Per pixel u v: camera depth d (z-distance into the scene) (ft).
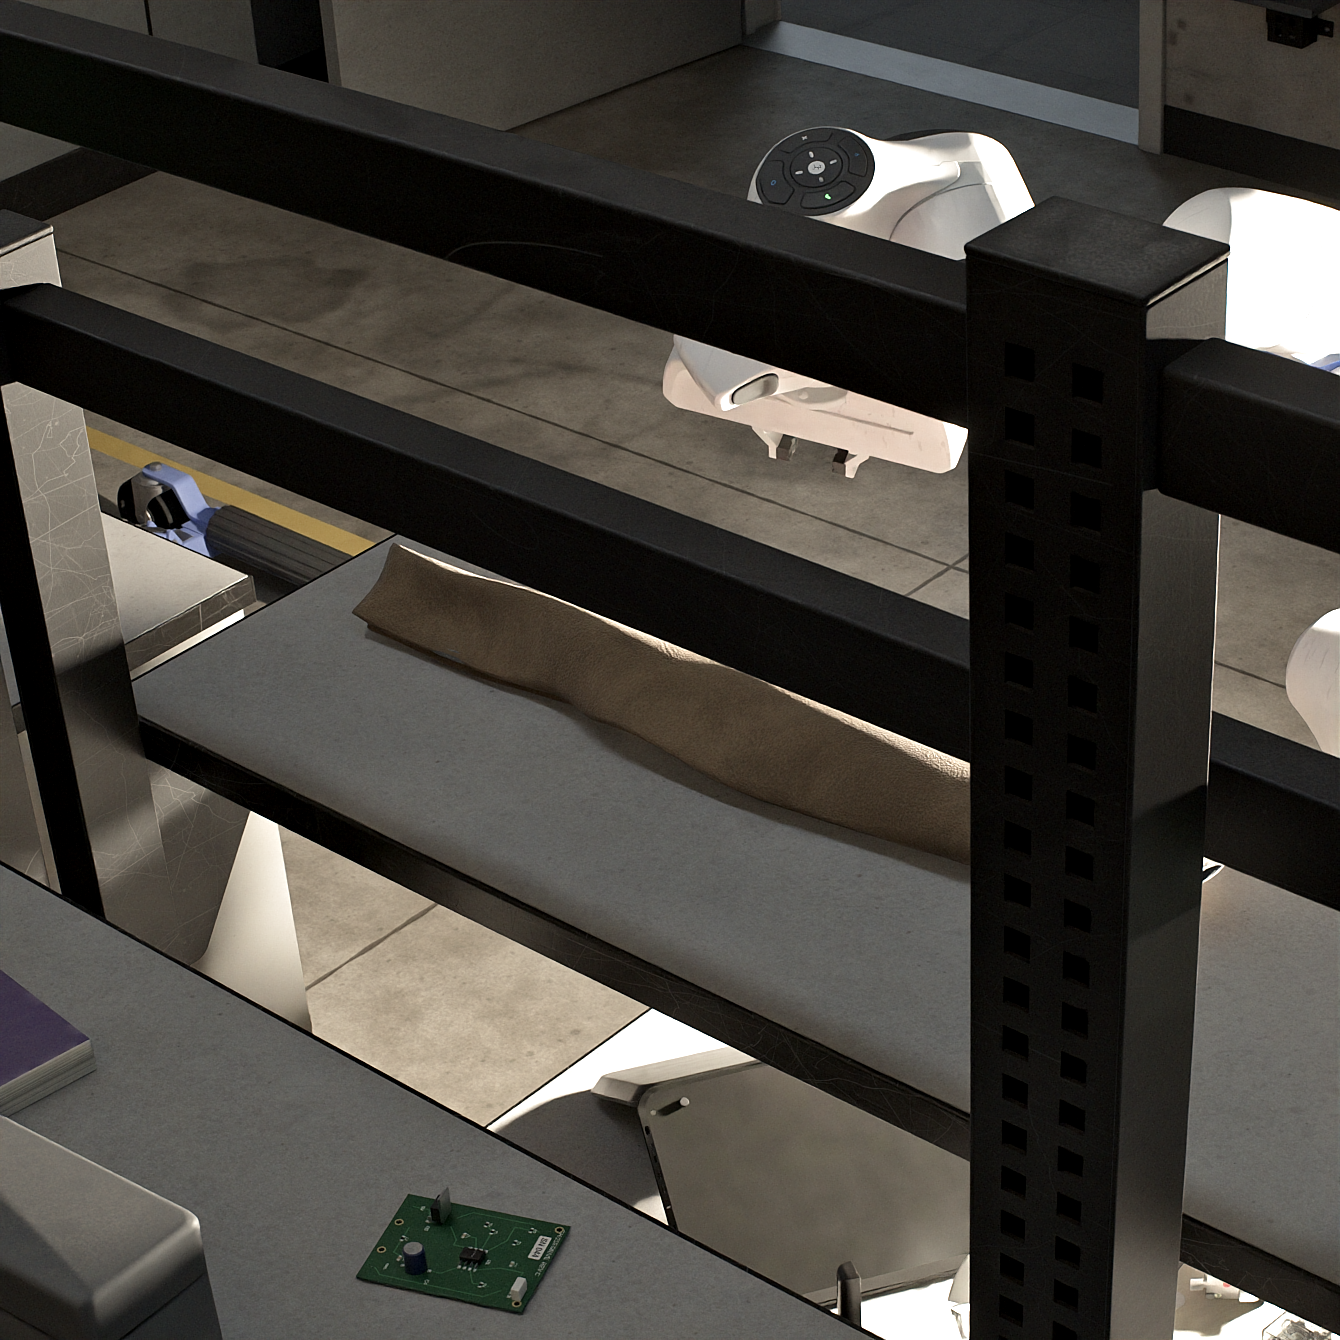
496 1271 4.551
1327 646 7.829
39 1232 4.264
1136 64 19.701
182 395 4.960
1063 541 3.459
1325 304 6.664
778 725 5.469
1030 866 3.748
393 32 18.222
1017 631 3.574
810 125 19.039
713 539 4.374
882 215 6.132
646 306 3.769
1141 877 3.666
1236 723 3.911
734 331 3.688
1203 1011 4.919
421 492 4.659
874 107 19.247
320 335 16.828
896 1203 6.791
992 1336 4.251
